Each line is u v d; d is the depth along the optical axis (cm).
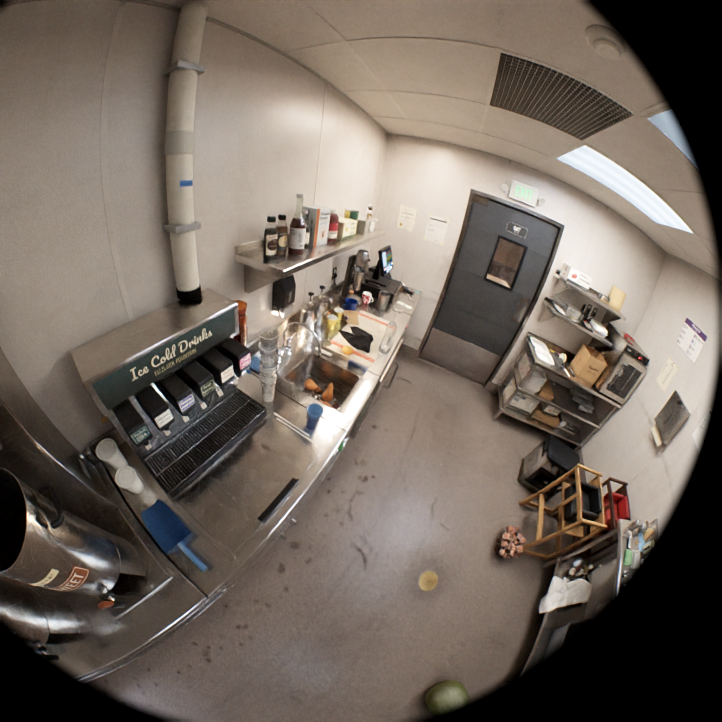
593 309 132.1
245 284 122.9
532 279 177.6
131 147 53.4
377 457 177.8
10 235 33.1
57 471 36.7
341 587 88.8
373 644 48.7
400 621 60.8
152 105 51.0
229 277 113.0
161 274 82.1
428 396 238.6
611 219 91.3
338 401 144.9
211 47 51.8
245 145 88.2
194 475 74.4
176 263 78.9
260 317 146.4
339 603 78.7
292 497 76.8
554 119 49.2
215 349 86.4
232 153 85.2
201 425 93.1
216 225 94.9
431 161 196.9
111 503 54.5
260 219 115.0
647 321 72.0
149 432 58.5
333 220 135.7
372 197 229.6
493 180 166.9
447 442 186.4
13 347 40.5
